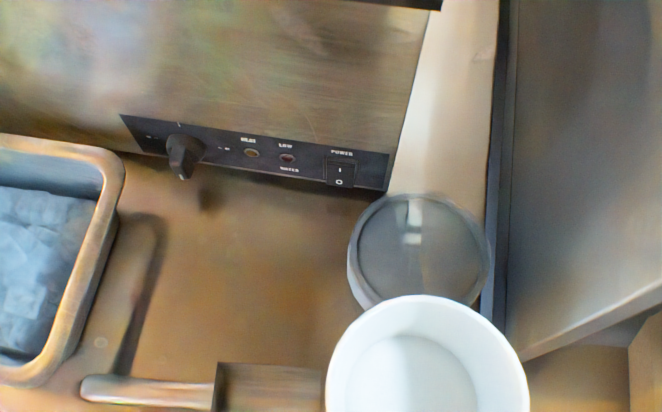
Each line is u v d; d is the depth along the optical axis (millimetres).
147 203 456
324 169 416
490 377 293
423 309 290
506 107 494
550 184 340
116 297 424
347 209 451
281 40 292
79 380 400
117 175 394
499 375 283
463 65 506
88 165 405
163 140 426
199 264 434
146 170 468
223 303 421
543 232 339
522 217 389
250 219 449
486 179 460
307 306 419
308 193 457
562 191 317
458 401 311
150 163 471
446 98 492
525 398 258
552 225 324
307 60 304
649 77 228
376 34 275
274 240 441
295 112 355
